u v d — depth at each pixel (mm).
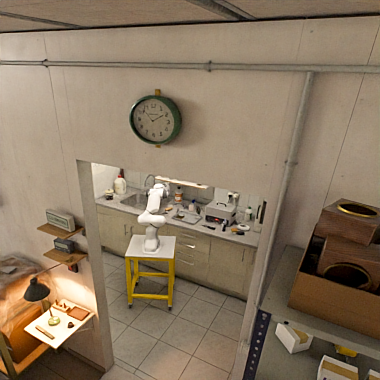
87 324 2172
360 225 747
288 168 991
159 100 1088
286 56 883
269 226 1142
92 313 2044
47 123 1488
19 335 2178
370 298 689
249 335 1403
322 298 745
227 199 3353
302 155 977
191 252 3159
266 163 1045
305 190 1020
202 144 1131
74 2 729
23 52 1367
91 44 1179
